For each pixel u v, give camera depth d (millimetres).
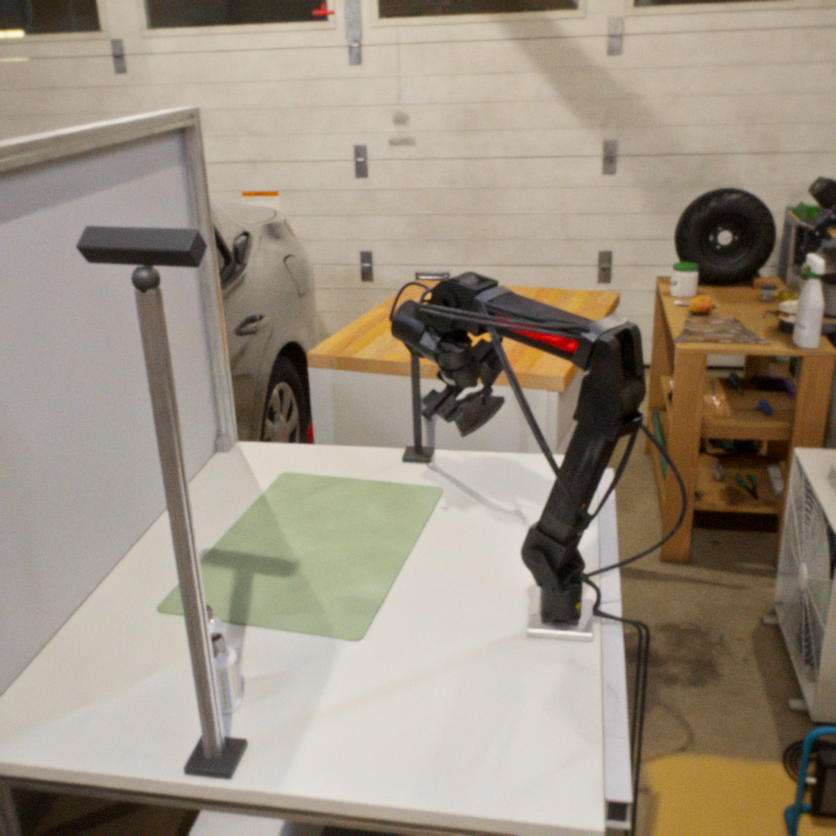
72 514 1417
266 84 4623
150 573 1530
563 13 4255
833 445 3271
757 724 2345
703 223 3339
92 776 1118
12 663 1277
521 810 1033
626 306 4725
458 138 4556
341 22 4448
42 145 1253
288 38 4519
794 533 2571
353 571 1503
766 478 3171
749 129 4305
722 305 3191
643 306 4710
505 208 4646
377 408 2294
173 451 954
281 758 1123
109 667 1301
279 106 4650
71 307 1393
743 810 2089
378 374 2257
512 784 1069
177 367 1771
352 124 4622
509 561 1521
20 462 1279
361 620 1376
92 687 1262
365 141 4642
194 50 4622
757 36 4154
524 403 1151
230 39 4571
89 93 4802
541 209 4616
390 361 2231
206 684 1068
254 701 1222
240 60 4601
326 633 1349
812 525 2547
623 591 2923
